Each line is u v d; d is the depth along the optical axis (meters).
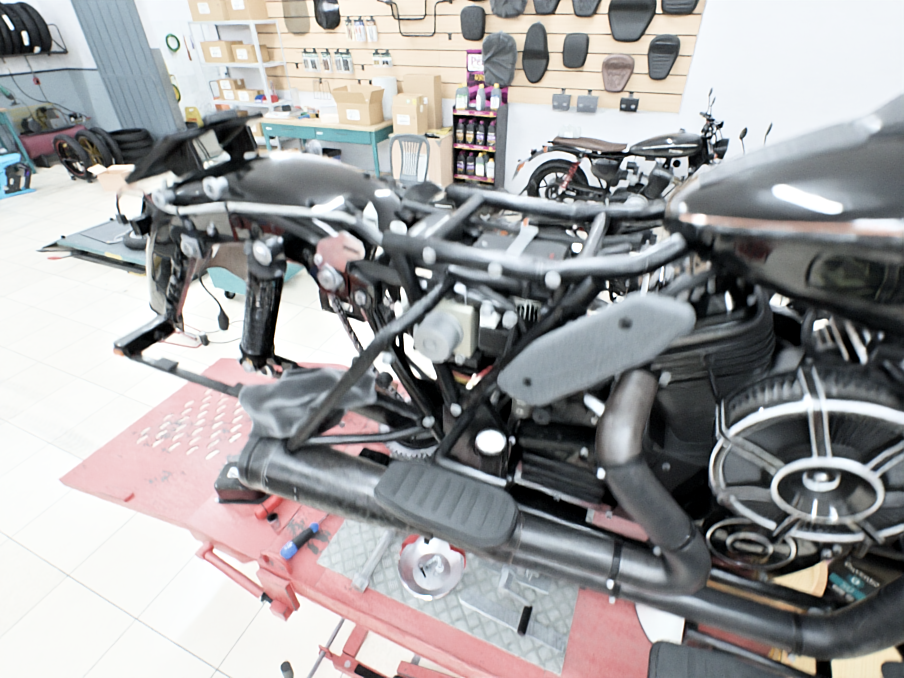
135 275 3.883
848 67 3.468
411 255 0.659
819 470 0.480
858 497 0.465
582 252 0.618
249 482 0.818
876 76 3.433
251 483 0.820
